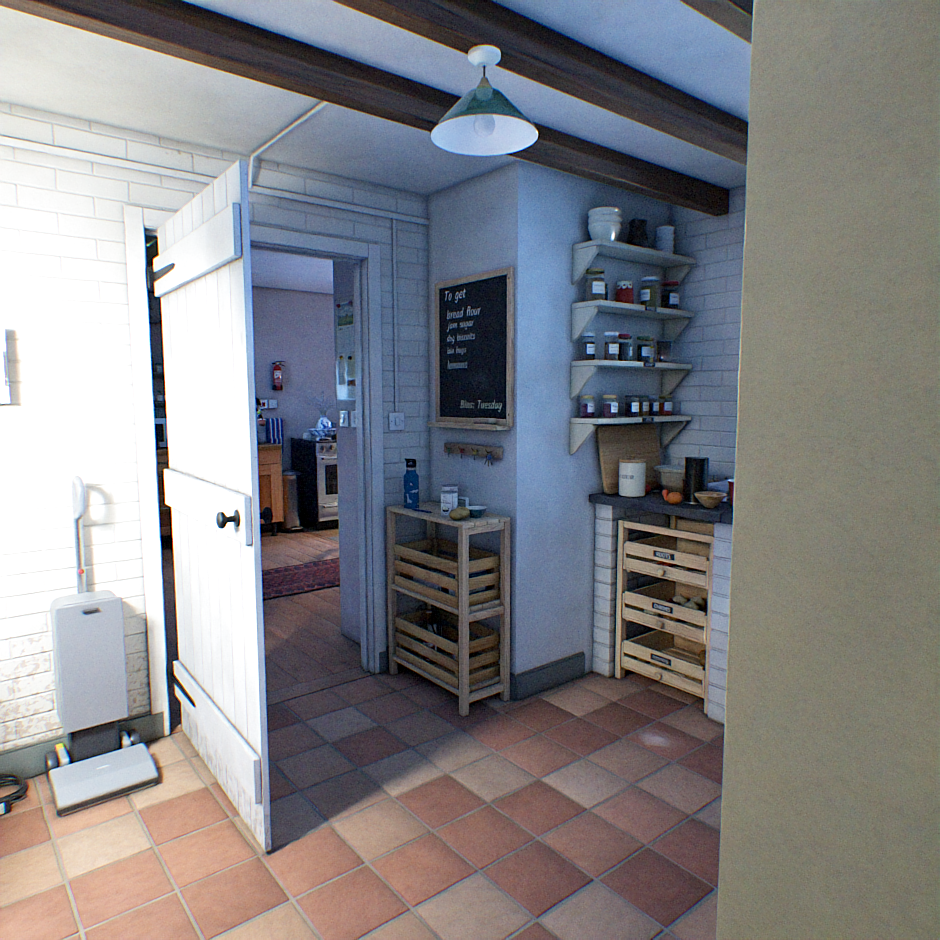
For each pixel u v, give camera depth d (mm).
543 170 2930
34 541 2433
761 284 493
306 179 2956
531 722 2878
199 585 2433
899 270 424
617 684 3253
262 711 1996
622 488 3195
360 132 2539
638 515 3374
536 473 3054
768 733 513
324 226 3025
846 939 478
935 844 430
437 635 3064
